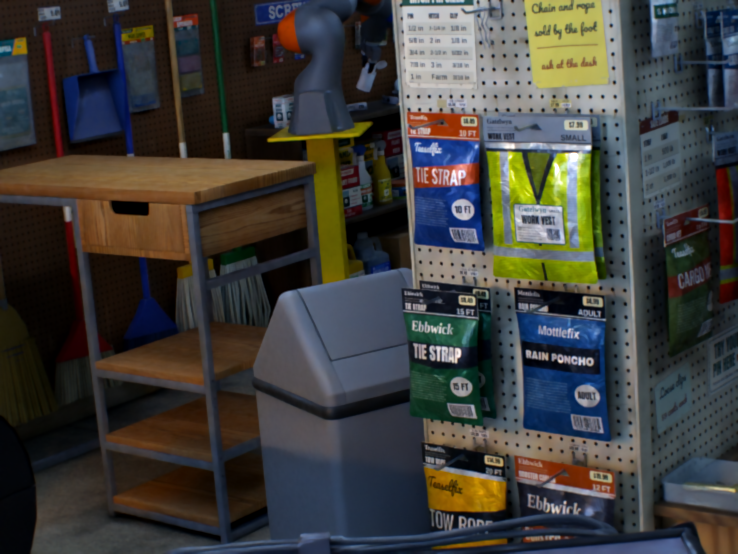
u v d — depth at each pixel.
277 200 4.478
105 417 4.604
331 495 3.457
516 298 3.013
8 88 5.232
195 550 1.434
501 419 3.147
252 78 6.260
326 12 5.640
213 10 5.954
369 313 3.546
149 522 4.595
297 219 4.551
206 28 6.032
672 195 3.008
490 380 3.069
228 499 4.549
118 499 4.635
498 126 2.892
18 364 5.278
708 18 2.998
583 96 2.878
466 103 3.036
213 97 6.090
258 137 6.208
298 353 3.473
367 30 6.402
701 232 2.985
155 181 4.409
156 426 4.646
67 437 5.480
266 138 6.184
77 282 5.493
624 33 2.811
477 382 3.031
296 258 4.521
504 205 2.907
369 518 3.489
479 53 2.994
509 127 2.879
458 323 3.025
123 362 4.524
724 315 3.232
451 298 3.026
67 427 5.599
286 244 6.239
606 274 2.869
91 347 4.554
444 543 1.431
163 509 4.519
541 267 2.897
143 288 5.765
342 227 5.835
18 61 5.314
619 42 2.805
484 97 3.013
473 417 3.053
